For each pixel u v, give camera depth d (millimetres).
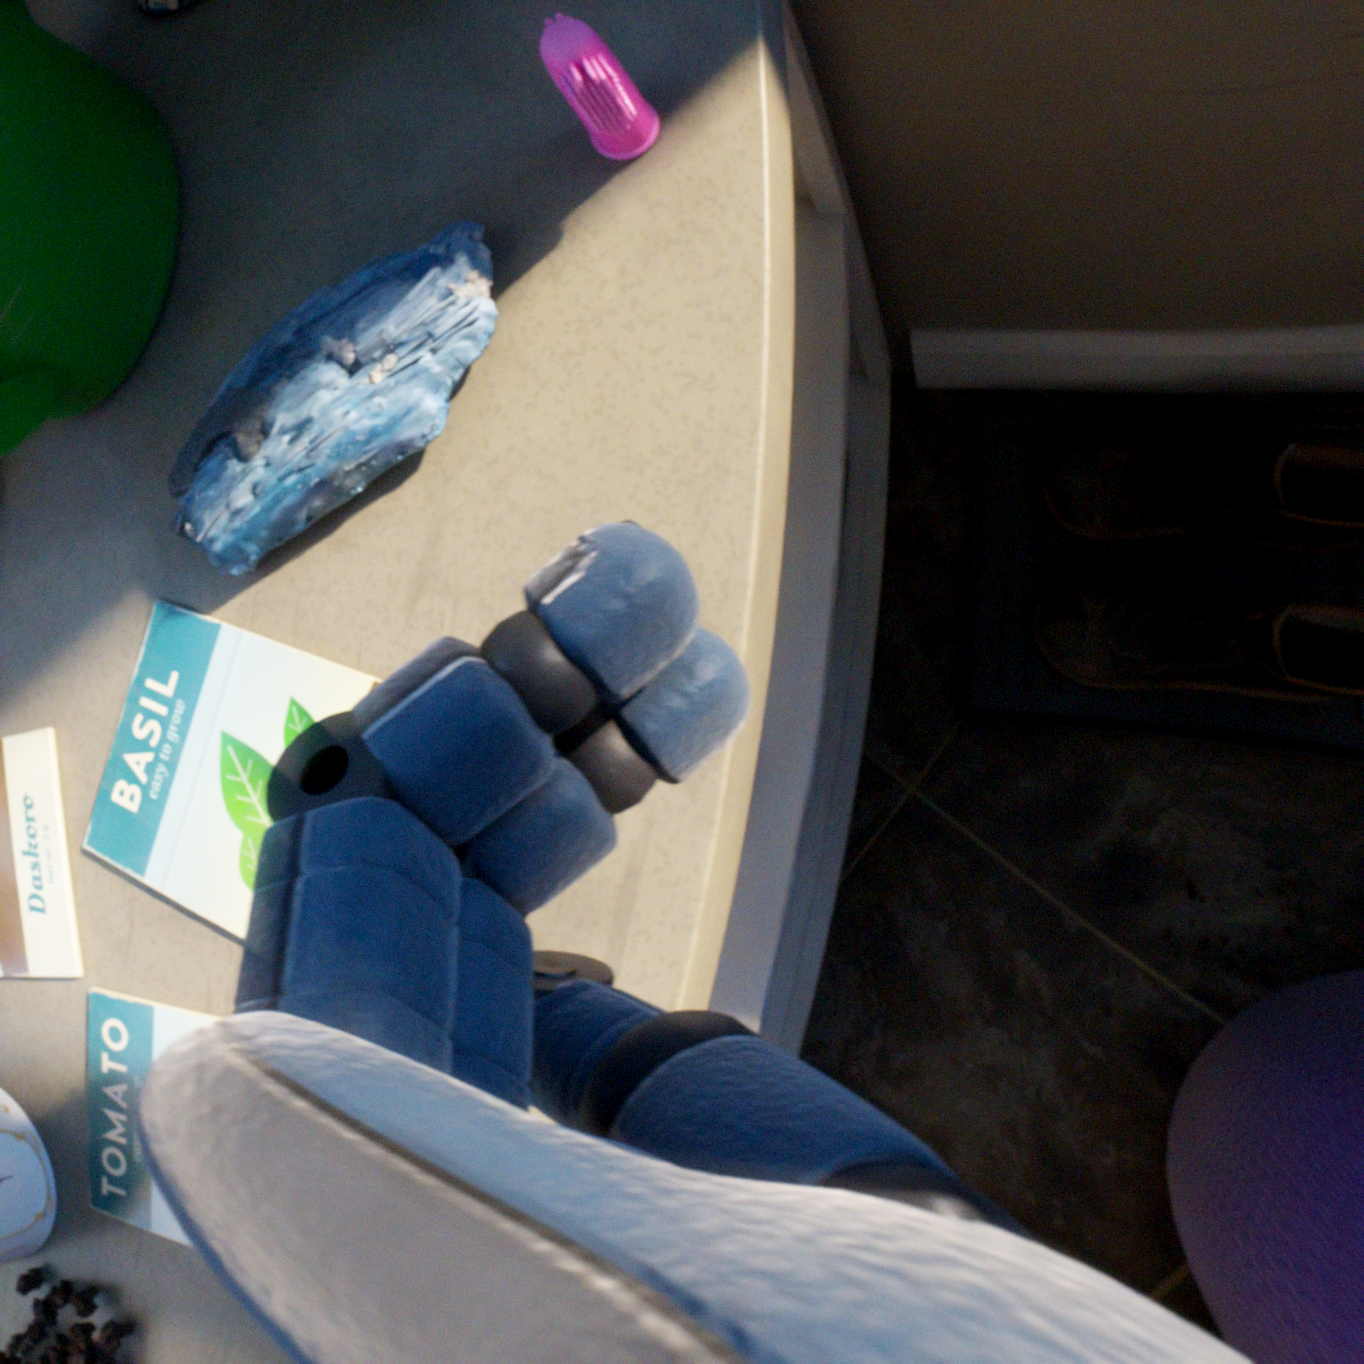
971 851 876
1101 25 440
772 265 256
